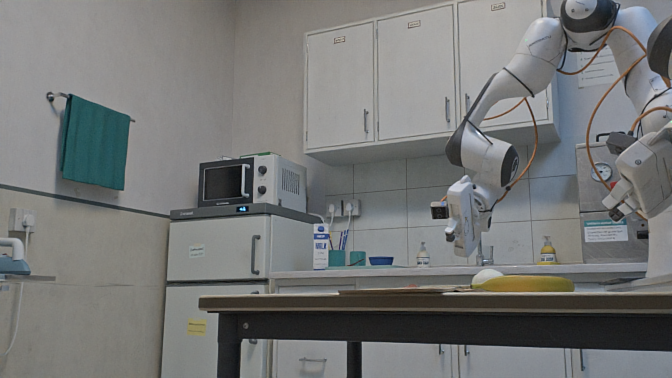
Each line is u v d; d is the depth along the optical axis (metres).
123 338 2.685
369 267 2.535
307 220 3.032
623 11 1.369
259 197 2.875
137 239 2.803
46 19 2.445
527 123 2.499
